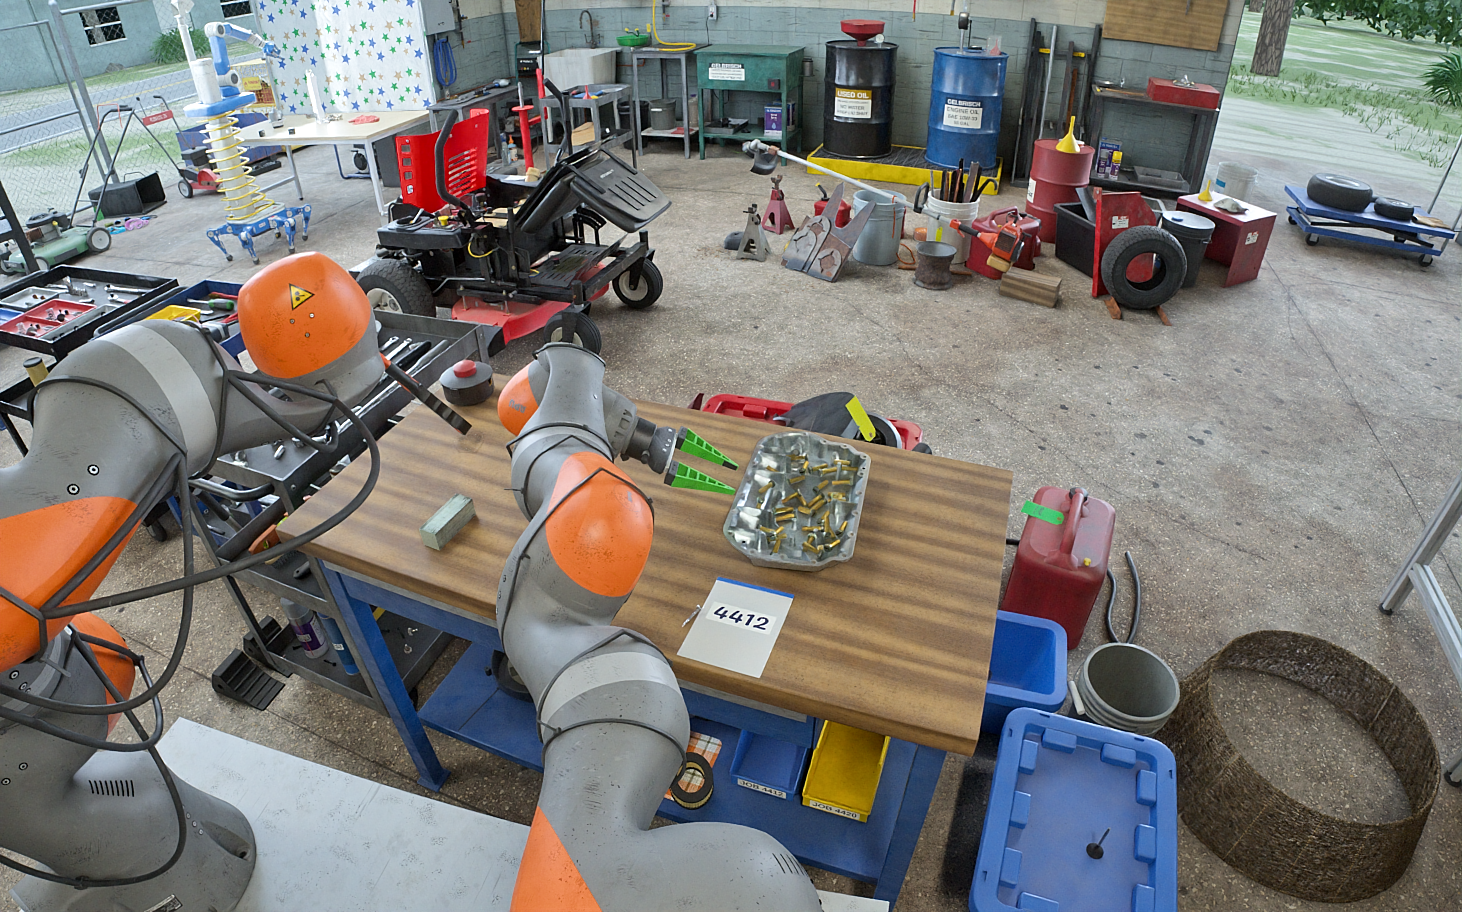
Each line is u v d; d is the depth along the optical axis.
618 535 0.798
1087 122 5.633
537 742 1.681
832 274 4.187
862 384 3.302
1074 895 1.298
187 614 0.511
